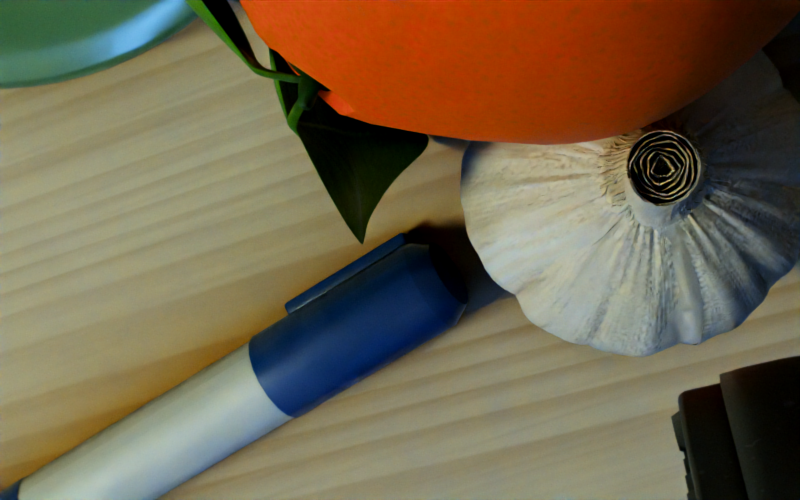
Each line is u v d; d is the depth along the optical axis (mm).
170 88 329
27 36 308
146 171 335
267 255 338
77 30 307
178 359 348
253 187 334
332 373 326
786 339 332
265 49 324
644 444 343
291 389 328
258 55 324
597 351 337
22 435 358
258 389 330
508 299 336
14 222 342
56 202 339
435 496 352
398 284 320
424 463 350
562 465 347
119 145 334
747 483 117
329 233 335
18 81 310
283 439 352
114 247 341
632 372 338
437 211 331
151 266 342
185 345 347
